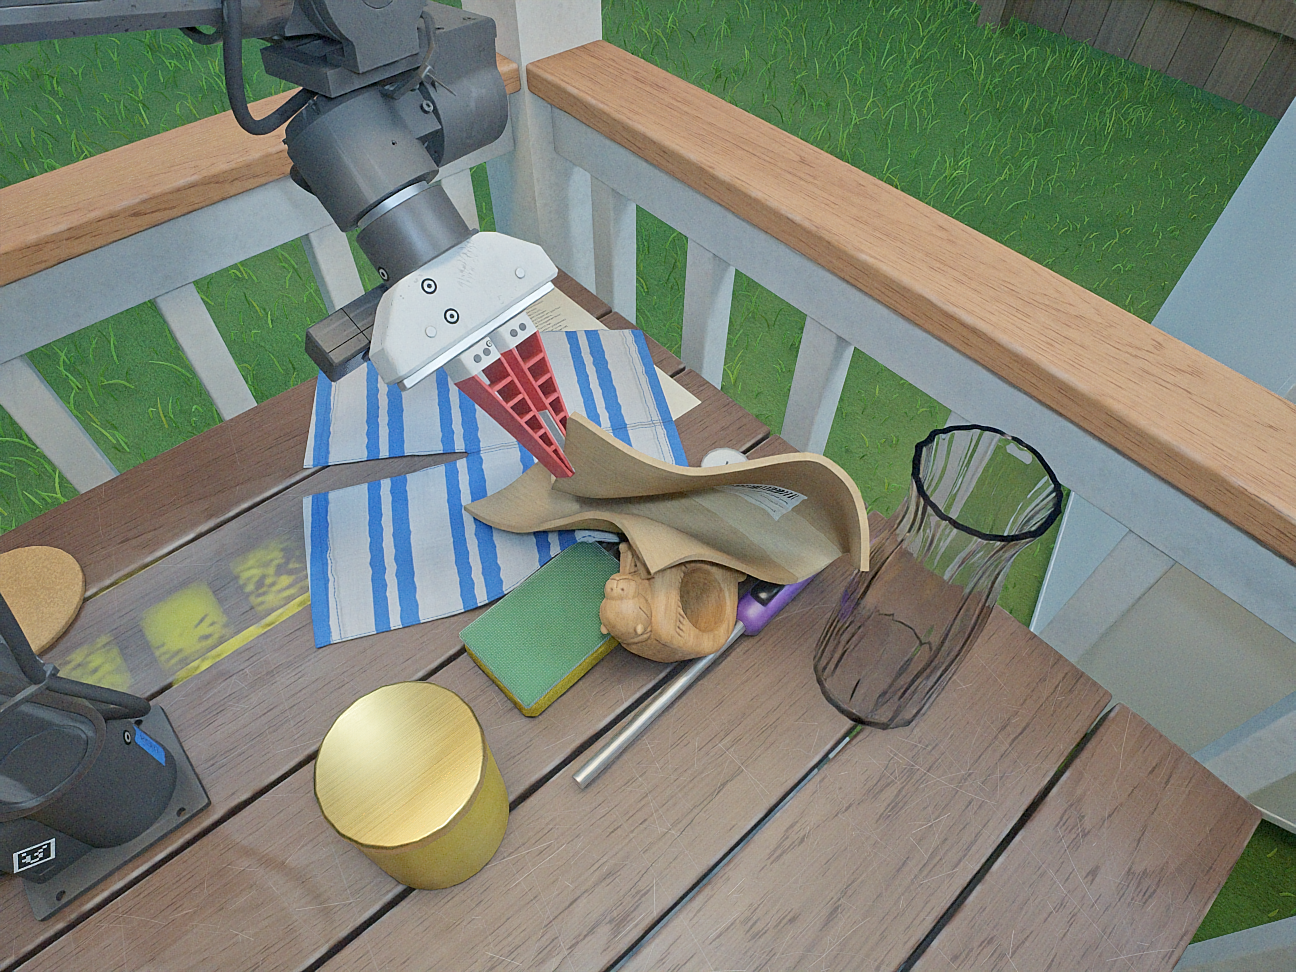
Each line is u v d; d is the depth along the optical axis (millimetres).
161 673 491
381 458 608
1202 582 840
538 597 499
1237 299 922
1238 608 838
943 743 471
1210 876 423
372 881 418
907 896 417
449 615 520
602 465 412
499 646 476
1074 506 1333
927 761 464
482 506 562
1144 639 944
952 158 2245
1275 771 471
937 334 470
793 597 527
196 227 579
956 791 453
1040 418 472
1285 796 998
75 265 537
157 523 565
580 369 670
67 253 508
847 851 431
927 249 490
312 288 1869
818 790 453
